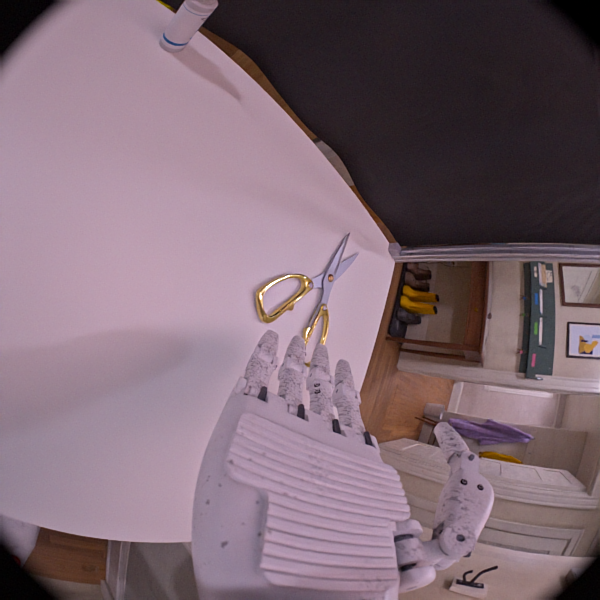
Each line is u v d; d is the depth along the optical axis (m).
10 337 0.100
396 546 0.058
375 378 2.012
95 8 0.078
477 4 0.082
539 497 0.975
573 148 0.148
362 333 0.406
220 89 0.207
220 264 0.230
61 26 0.064
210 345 0.225
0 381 0.090
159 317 0.191
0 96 0.054
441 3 0.099
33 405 0.109
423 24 0.127
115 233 0.160
